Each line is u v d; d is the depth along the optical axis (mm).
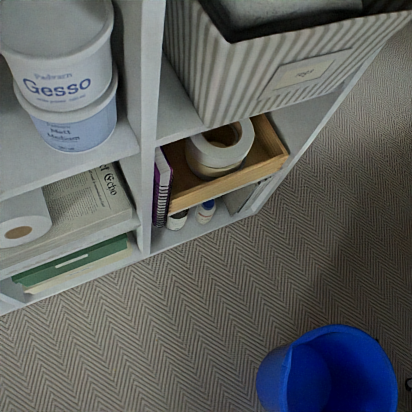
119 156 466
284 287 1038
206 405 886
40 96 344
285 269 1059
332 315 1025
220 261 1040
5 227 546
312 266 1075
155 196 598
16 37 299
